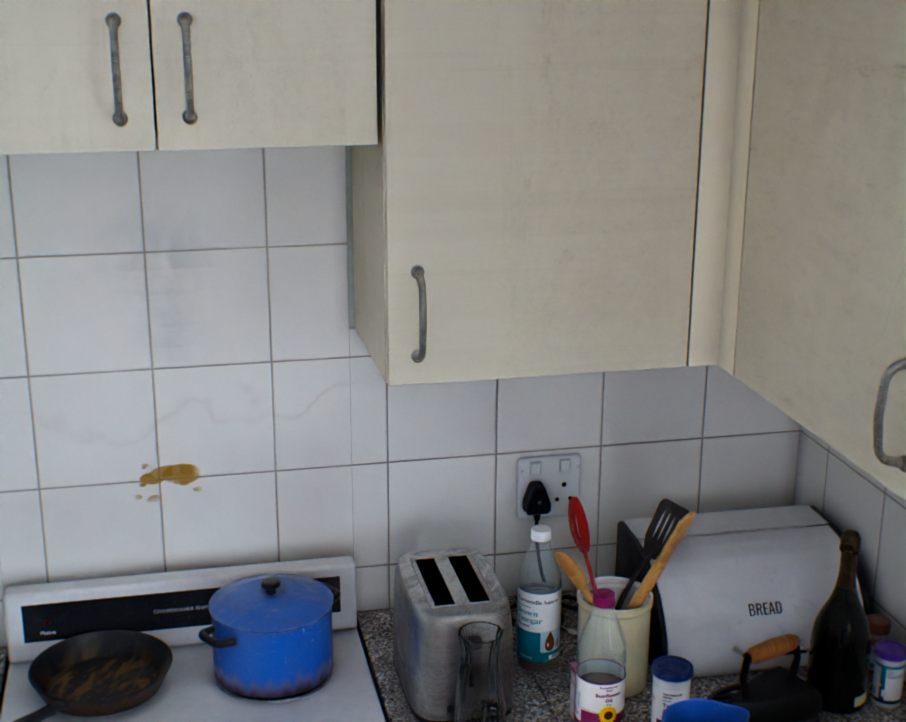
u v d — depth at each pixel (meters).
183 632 2.330
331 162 2.217
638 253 2.032
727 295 2.064
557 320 2.036
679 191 2.017
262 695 2.162
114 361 2.237
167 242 2.198
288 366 2.305
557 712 2.150
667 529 2.241
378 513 2.422
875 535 2.307
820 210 1.757
